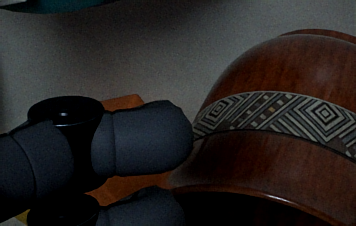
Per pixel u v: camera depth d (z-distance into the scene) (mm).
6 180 173
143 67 339
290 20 299
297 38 286
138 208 191
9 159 174
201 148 264
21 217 423
